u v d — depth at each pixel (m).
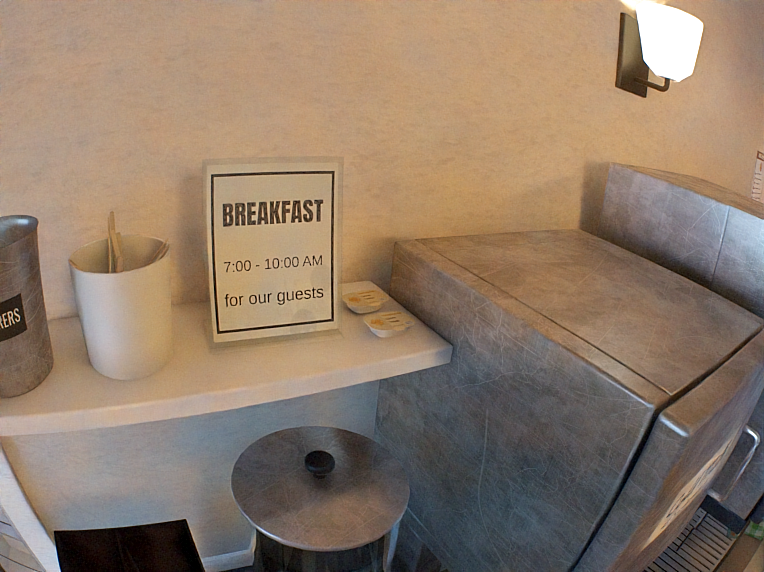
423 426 0.595
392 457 0.537
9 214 0.384
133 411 0.359
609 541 0.350
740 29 1.052
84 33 0.361
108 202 0.454
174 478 0.621
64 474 0.516
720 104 1.070
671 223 0.689
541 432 0.422
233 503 0.696
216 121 0.489
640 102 0.853
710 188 0.768
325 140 0.566
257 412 0.658
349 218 0.623
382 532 0.430
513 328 0.445
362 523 0.435
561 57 0.703
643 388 0.338
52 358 0.372
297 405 0.690
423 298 0.567
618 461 0.345
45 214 0.413
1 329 0.290
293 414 0.692
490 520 0.495
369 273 0.671
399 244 0.601
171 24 0.415
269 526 0.414
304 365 0.458
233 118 0.498
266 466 0.488
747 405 0.438
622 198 0.769
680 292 0.556
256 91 0.499
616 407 0.348
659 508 0.340
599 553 0.359
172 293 0.534
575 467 0.387
